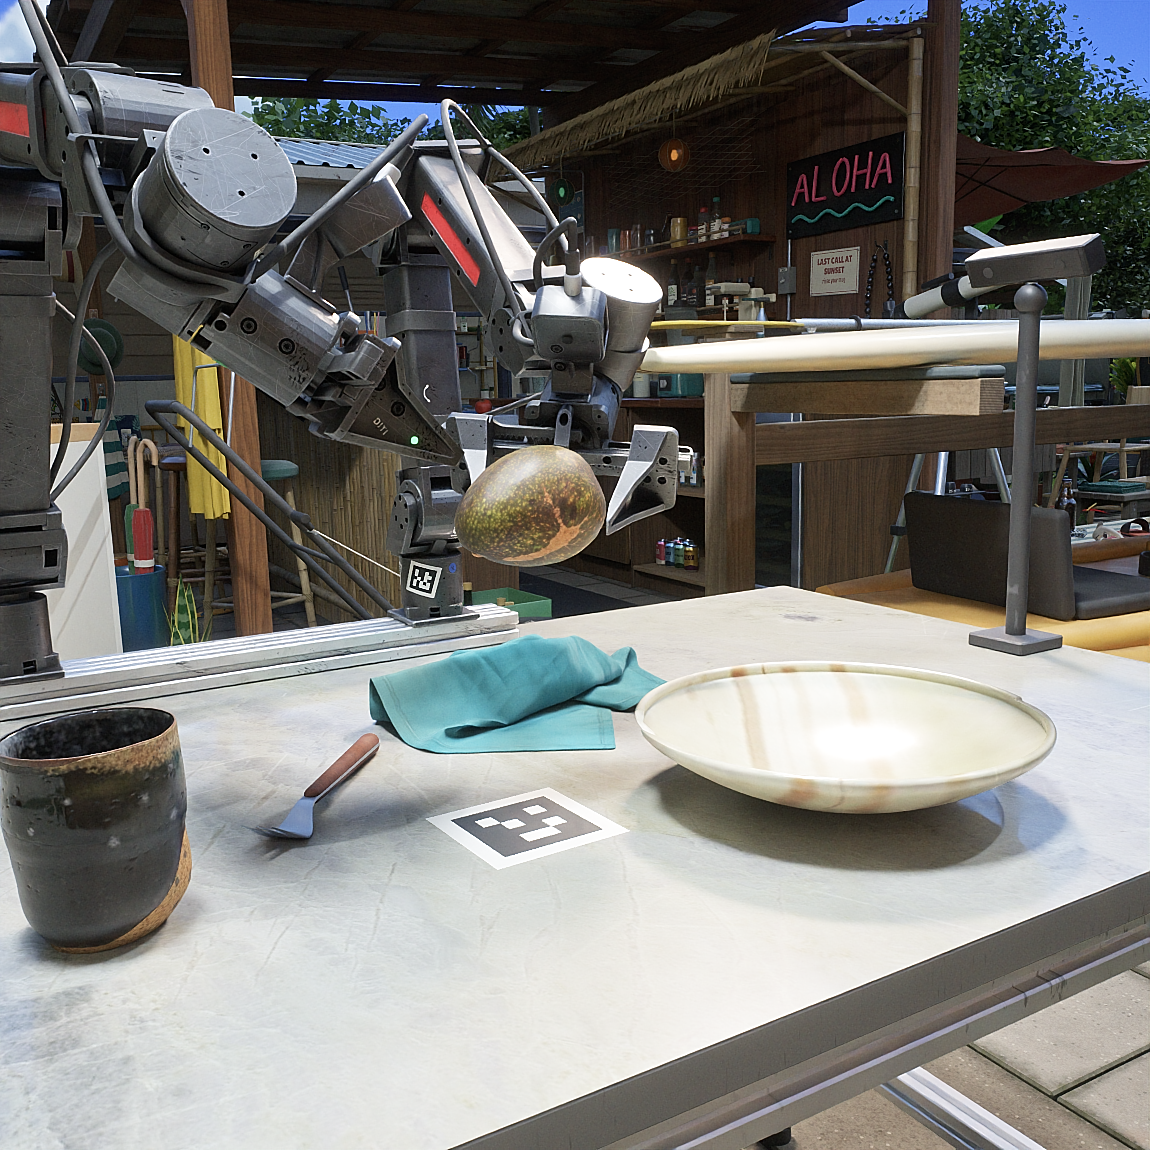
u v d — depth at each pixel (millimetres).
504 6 5208
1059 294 26192
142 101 555
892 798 574
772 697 790
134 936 522
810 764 724
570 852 614
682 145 4933
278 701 928
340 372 585
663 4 4955
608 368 789
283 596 4128
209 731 851
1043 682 924
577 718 855
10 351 794
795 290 5014
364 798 703
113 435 5727
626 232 5956
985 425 2770
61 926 502
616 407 792
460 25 5169
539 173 6674
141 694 941
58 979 495
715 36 5358
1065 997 568
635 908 547
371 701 851
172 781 522
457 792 710
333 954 510
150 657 965
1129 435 3052
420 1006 466
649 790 704
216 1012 465
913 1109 1222
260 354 573
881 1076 503
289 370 579
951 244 4365
